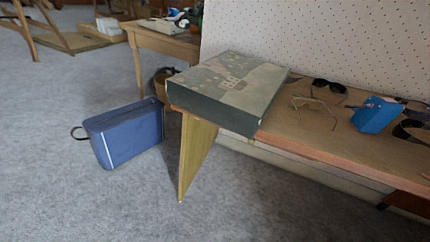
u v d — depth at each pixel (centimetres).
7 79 174.0
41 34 247.1
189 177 98.4
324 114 67.8
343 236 108.7
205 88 52.6
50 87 174.9
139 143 122.9
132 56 261.0
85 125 97.5
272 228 104.7
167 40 120.4
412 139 57.7
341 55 88.7
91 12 395.2
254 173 132.5
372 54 85.2
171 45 125.2
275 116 61.7
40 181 107.0
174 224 98.2
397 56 83.2
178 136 150.0
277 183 128.9
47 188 104.4
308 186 131.4
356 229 113.4
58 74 193.9
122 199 104.4
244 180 126.4
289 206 116.9
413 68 84.0
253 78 63.7
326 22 84.0
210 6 96.1
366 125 59.6
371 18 79.2
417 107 83.5
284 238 101.8
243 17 93.5
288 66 98.9
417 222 125.2
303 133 56.5
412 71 84.6
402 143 60.3
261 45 97.7
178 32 129.6
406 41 80.0
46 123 140.3
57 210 96.8
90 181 110.1
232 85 56.8
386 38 81.1
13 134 129.1
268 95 55.3
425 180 48.9
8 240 86.8
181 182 87.3
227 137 142.1
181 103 55.5
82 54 238.7
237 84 58.0
